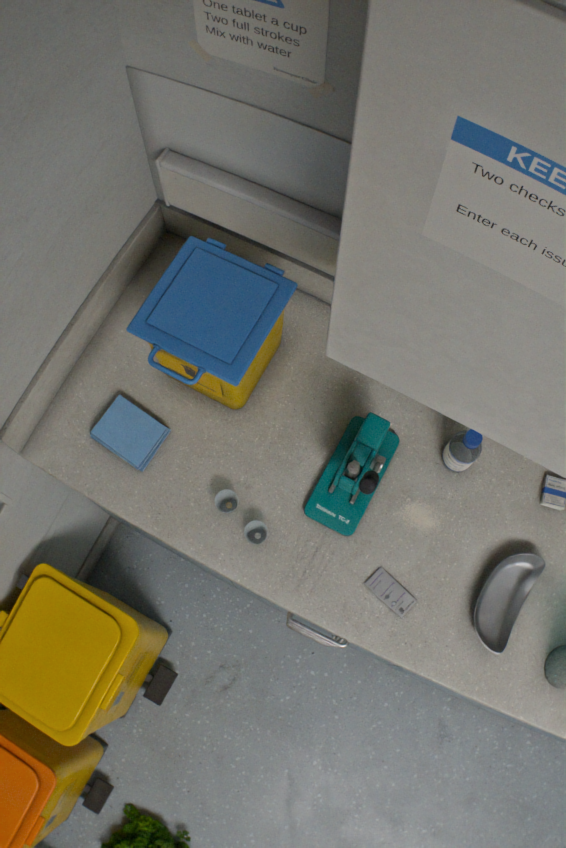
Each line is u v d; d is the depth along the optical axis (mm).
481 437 1202
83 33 880
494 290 616
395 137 502
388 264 671
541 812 1887
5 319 1100
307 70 873
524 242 533
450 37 384
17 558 1576
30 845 1333
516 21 346
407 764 1957
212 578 2146
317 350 1411
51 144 972
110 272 1354
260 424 1361
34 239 1067
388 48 420
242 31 852
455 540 1291
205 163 1204
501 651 1187
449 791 1924
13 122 858
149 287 1455
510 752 1962
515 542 1289
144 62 1009
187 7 848
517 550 1284
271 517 1304
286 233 1223
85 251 1246
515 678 1205
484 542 1289
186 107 1071
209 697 2026
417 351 802
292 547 1286
